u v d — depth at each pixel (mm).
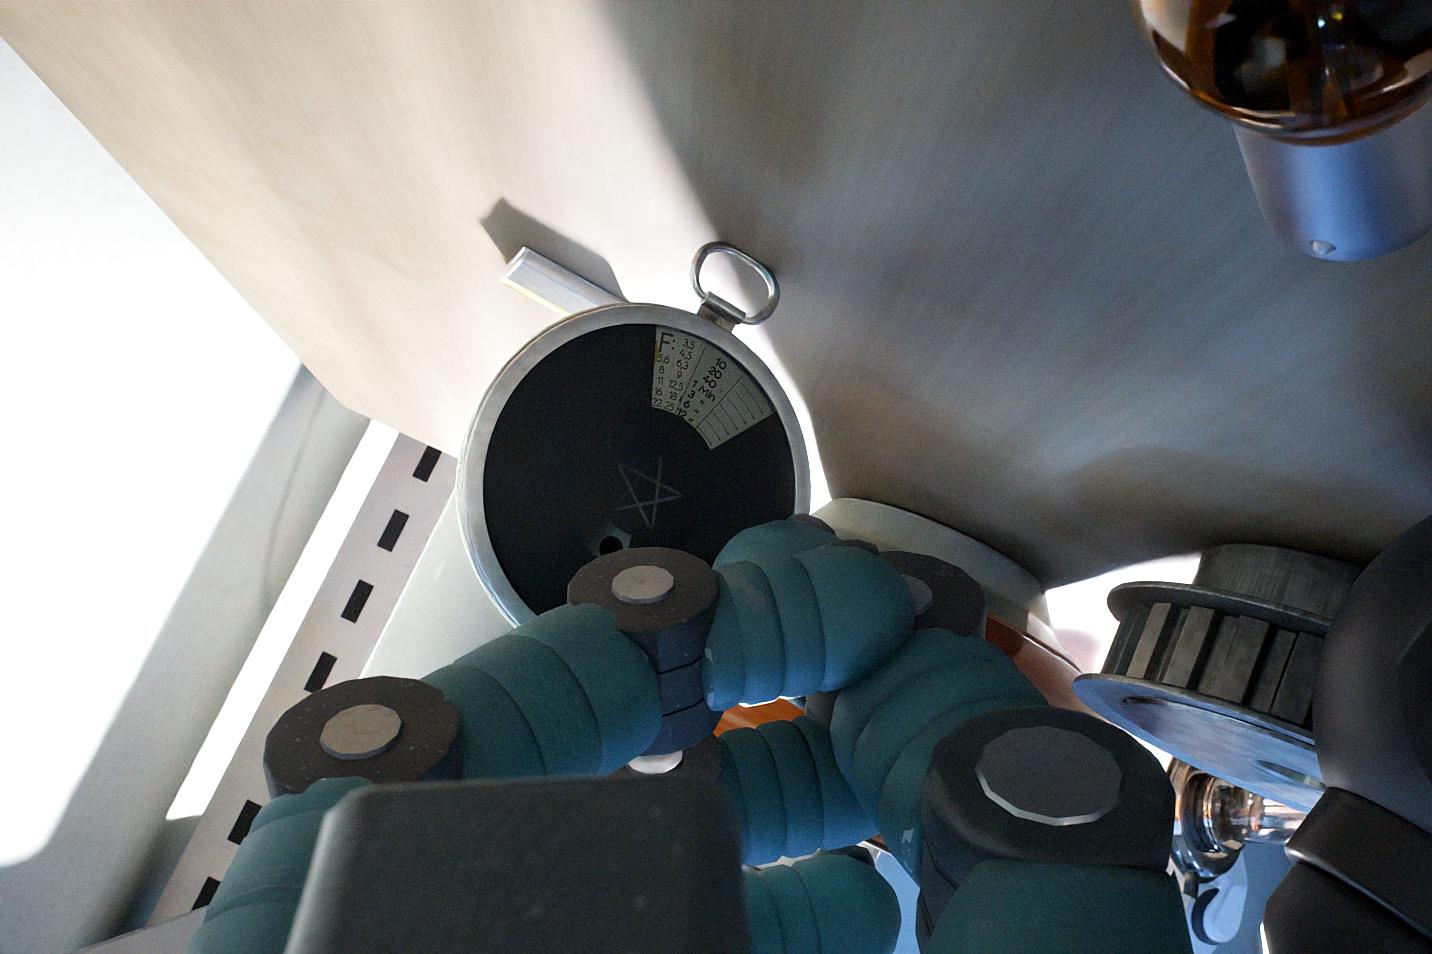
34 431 403
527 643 139
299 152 272
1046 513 282
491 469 200
